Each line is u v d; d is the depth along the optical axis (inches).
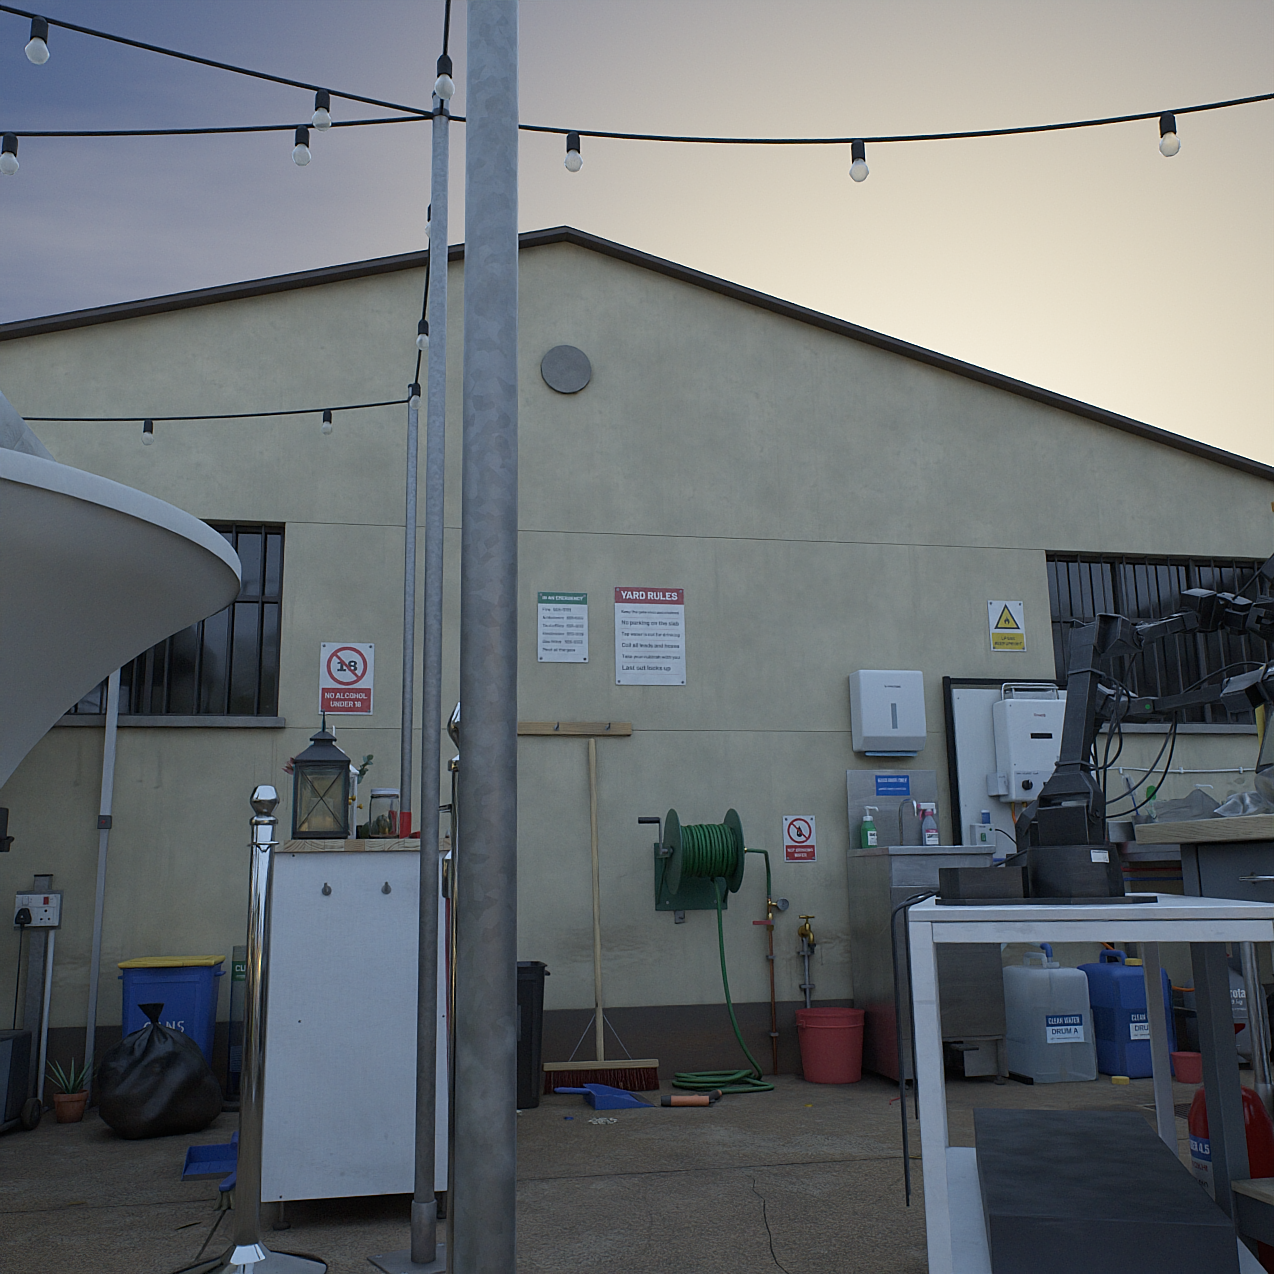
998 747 204.00
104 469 189.66
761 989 193.15
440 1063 112.99
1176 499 224.69
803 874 198.00
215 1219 112.88
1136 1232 62.88
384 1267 97.18
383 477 197.68
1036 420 222.38
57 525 35.67
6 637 37.36
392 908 114.84
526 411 204.41
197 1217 113.67
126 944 177.24
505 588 34.82
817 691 204.48
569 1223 109.63
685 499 206.69
